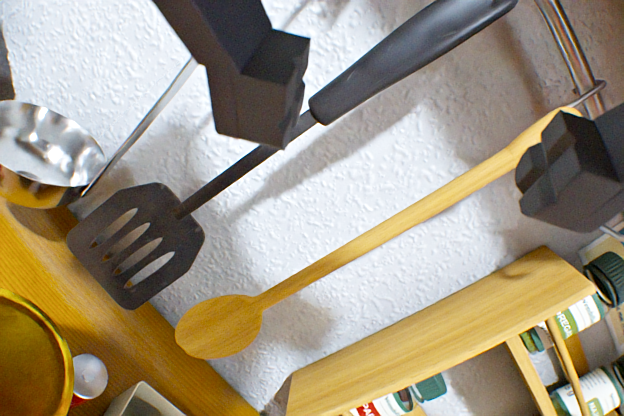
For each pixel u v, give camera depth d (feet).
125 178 0.880
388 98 0.760
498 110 0.747
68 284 0.786
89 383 0.558
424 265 0.898
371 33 0.716
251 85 0.179
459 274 0.899
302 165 0.830
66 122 0.746
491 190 0.813
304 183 0.846
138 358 0.848
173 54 0.762
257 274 0.949
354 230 0.879
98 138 0.847
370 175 0.825
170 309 1.020
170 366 0.923
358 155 0.811
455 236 0.863
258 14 0.192
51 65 0.788
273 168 0.839
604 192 0.174
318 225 0.883
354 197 0.848
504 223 0.840
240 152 0.831
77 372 0.551
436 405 1.076
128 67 0.779
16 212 0.752
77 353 0.712
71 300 0.771
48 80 0.802
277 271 0.941
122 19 0.740
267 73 0.179
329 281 0.939
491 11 0.481
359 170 0.823
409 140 0.789
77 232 0.742
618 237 0.559
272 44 0.197
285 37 0.203
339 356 0.983
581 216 0.194
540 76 0.712
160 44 0.755
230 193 0.871
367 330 0.986
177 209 0.693
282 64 0.186
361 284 0.934
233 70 0.173
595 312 0.710
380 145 0.798
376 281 0.927
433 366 0.748
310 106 0.562
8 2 0.730
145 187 0.700
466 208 0.834
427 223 0.856
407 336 0.882
